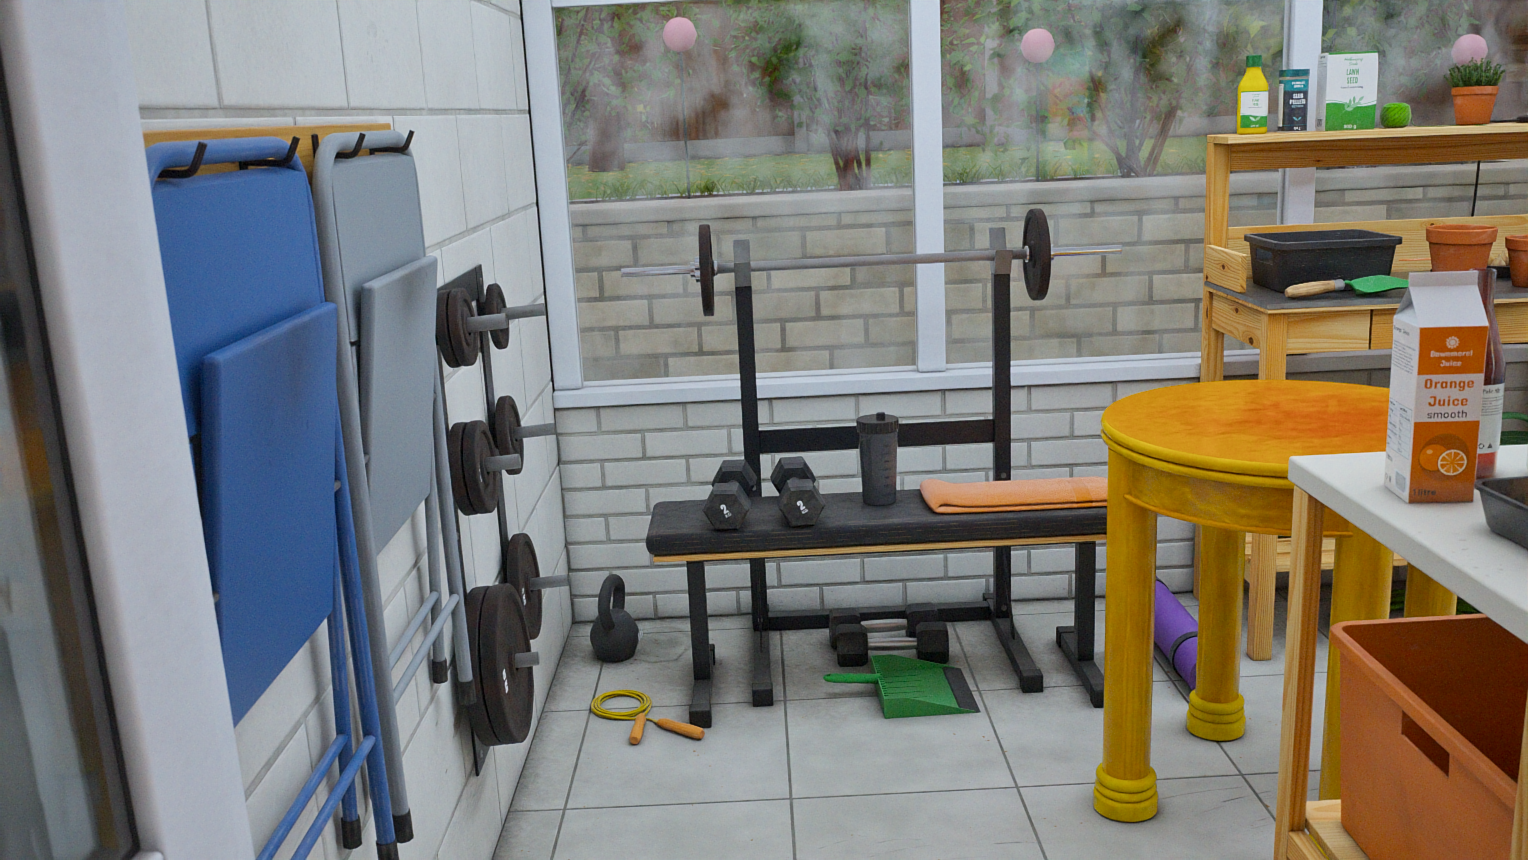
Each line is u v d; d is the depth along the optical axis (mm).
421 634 2022
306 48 1615
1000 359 3197
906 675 3133
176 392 895
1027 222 3192
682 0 3230
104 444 704
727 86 11601
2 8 640
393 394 1704
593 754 2826
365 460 1601
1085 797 2553
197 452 1250
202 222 1149
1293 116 3149
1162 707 2912
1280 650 3174
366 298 1574
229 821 835
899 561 3537
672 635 3456
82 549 702
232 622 1187
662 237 4853
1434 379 1319
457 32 2477
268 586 1278
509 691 2265
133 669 725
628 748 2846
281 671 1341
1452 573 1185
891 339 4952
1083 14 5109
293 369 1298
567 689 3157
